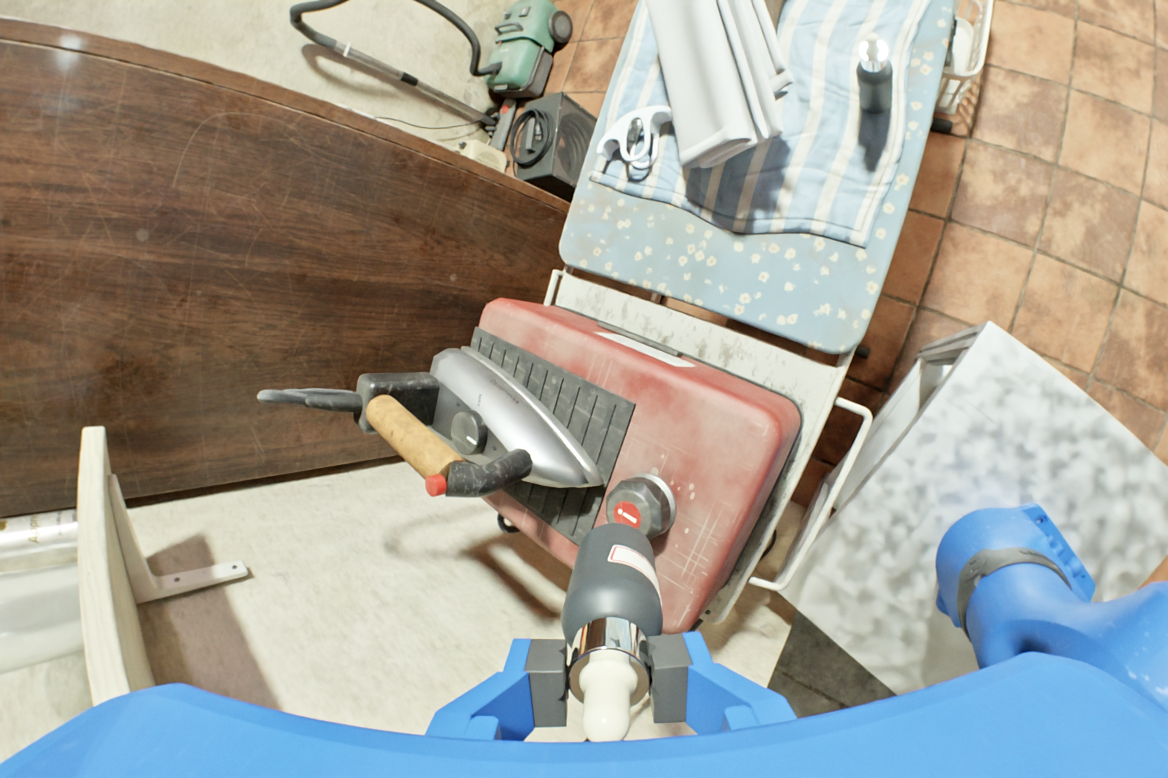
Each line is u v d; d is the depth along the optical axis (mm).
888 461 503
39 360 271
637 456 357
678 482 337
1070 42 657
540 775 52
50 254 254
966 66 818
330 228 514
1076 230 747
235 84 343
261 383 513
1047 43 696
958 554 413
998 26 763
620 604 117
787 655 1223
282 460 575
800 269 386
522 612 533
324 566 482
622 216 490
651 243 471
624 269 492
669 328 484
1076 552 366
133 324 353
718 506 320
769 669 546
